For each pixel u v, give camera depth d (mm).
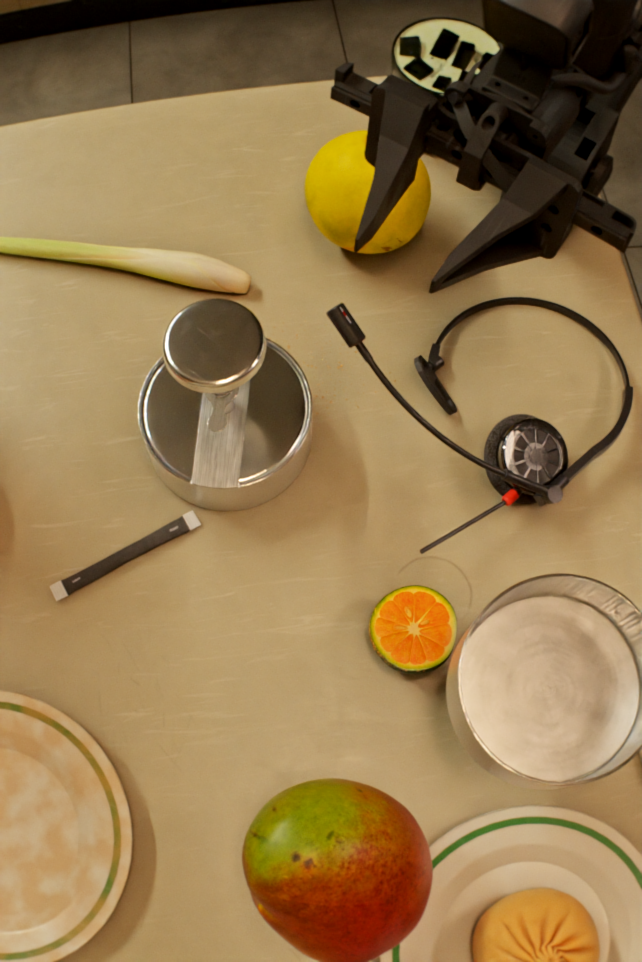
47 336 735
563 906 571
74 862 608
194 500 684
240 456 656
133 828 622
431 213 779
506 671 561
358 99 495
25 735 627
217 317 585
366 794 543
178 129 802
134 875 612
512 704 556
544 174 452
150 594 674
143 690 652
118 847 602
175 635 665
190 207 776
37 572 676
